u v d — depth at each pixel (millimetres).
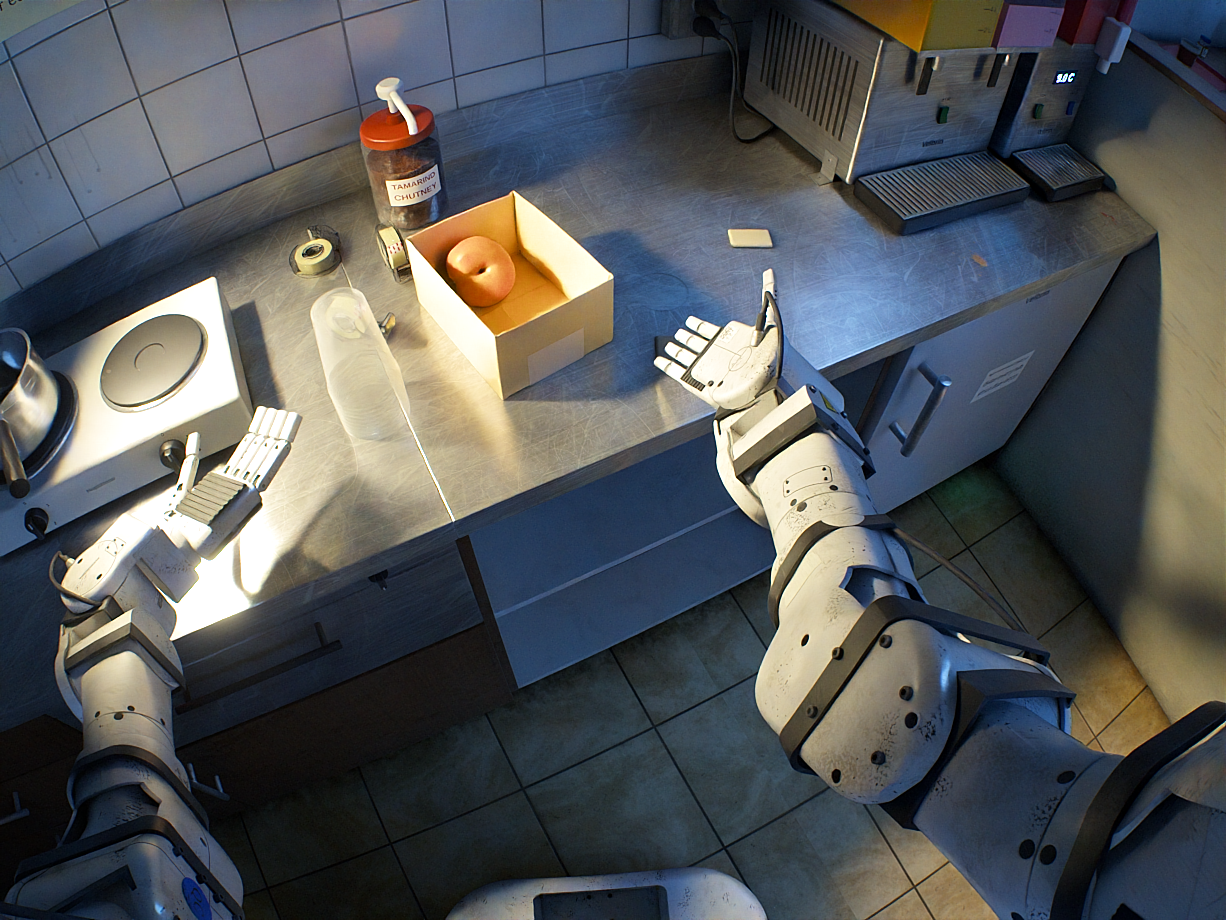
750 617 1682
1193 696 1383
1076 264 1043
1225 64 1685
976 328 1112
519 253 1009
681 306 955
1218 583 1249
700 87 1238
